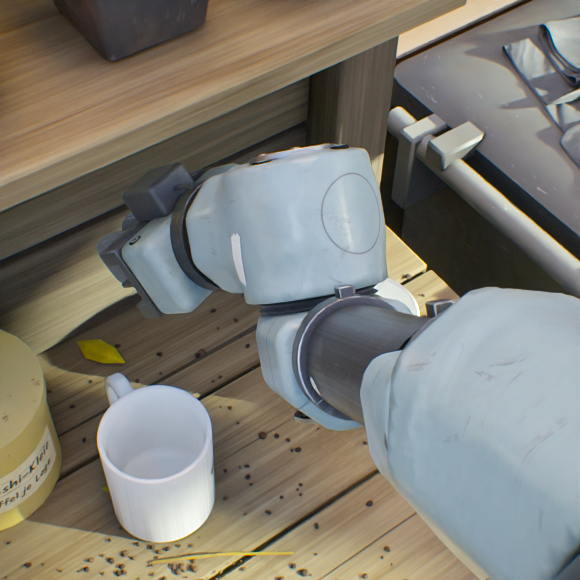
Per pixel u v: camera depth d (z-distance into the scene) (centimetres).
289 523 79.3
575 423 24.8
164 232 60.3
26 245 78.3
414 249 123.9
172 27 57.2
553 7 112.1
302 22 59.8
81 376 87.1
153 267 60.1
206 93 55.8
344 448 83.4
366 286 53.7
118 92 55.4
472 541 26.9
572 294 91.9
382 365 33.8
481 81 103.7
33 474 76.0
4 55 57.0
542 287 105.0
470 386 27.9
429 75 105.1
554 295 31.1
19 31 58.4
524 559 25.0
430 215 117.4
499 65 104.6
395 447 30.4
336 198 52.3
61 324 87.2
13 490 75.2
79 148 52.8
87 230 81.5
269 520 79.2
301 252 52.1
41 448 75.8
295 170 51.9
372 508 80.1
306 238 51.9
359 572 76.7
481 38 108.6
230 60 57.4
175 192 62.1
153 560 76.9
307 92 86.4
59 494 80.1
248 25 59.5
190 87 55.9
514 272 108.6
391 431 30.7
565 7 111.9
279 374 51.1
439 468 28.4
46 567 76.4
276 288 53.0
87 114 54.2
